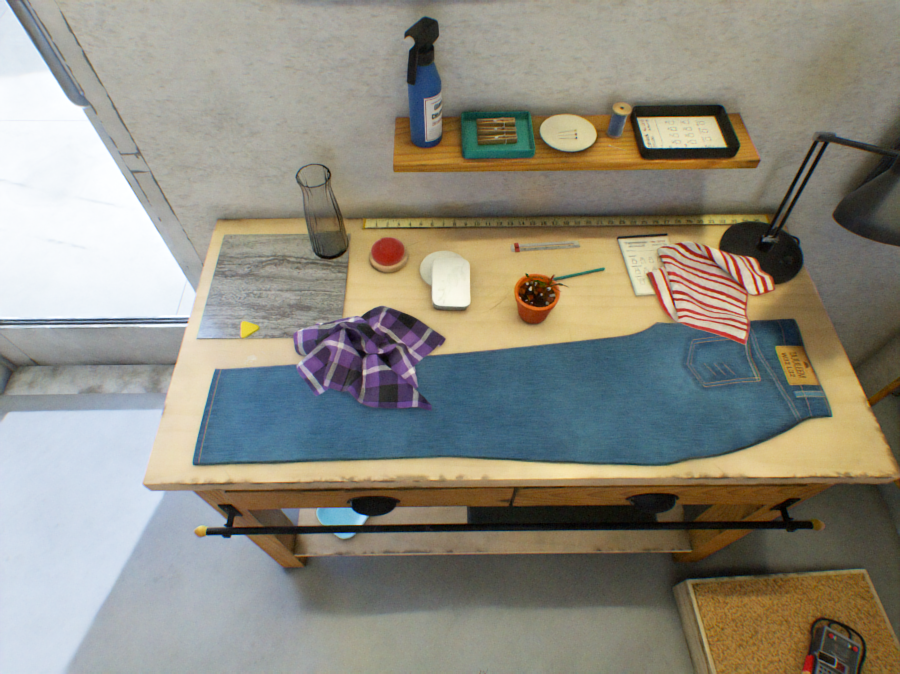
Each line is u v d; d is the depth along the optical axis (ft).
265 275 4.035
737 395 3.475
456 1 3.040
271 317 3.839
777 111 3.633
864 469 3.279
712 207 4.323
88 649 5.270
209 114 3.598
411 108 3.267
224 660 5.216
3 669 5.191
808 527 3.923
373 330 3.594
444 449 3.316
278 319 3.830
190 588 5.543
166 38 3.193
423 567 5.640
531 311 3.635
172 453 3.330
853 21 3.167
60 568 5.648
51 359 6.714
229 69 3.348
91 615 5.421
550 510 5.410
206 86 3.437
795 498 3.911
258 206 4.256
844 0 3.073
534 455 3.292
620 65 3.355
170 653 5.248
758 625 5.003
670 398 3.479
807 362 3.608
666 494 3.612
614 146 3.461
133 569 5.639
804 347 3.721
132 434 6.407
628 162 3.390
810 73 3.420
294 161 3.910
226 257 4.125
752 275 3.901
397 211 4.314
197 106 3.550
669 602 5.473
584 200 4.244
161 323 6.194
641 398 3.480
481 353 3.670
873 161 3.982
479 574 5.605
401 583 5.561
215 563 5.665
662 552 5.718
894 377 5.898
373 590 5.528
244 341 3.748
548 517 5.375
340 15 3.094
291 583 5.563
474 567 5.640
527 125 3.551
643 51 3.286
